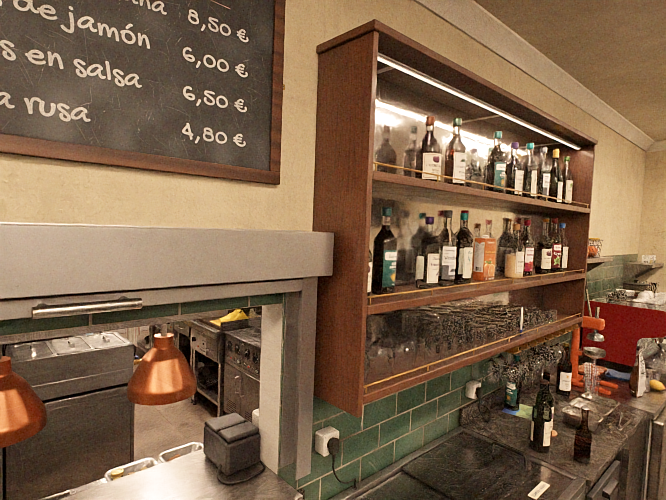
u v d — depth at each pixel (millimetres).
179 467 1306
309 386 1240
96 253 774
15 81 786
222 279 952
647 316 2763
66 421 2184
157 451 3288
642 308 2783
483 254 1856
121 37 902
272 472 1298
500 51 2022
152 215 985
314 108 1292
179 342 4399
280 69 1173
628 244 3973
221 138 1075
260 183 1179
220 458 1281
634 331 2816
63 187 861
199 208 1062
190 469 1297
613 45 2078
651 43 2041
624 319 2858
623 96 2826
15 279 695
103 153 887
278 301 1248
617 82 2574
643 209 4216
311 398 1248
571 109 2746
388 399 1639
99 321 923
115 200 929
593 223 3217
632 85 2615
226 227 1117
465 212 1781
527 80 2278
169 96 979
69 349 2259
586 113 2945
